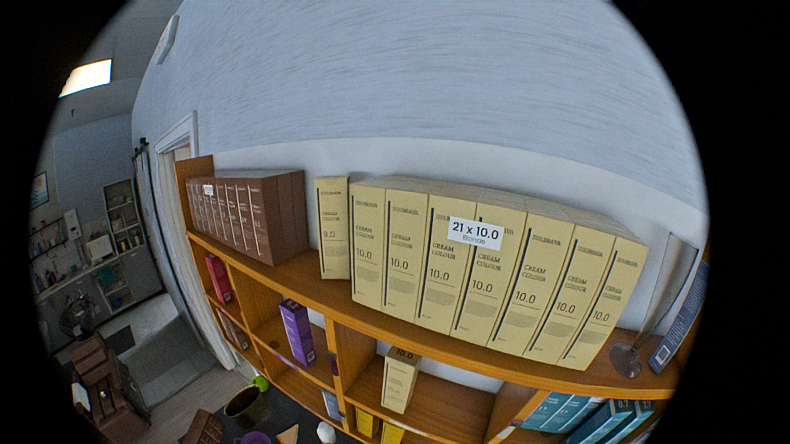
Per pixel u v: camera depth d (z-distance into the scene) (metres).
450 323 0.242
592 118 0.166
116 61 0.654
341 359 0.350
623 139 0.148
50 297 0.895
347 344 0.357
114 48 0.495
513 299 0.194
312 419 0.800
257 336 0.511
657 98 0.085
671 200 0.114
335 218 0.324
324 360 0.463
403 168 0.319
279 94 0.394
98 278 1.885
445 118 0.270
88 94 0.740
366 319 0.281
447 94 0.256
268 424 0.744
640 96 0.105
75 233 1.470
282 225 0.394
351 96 0.324
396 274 0.260
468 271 0.212
